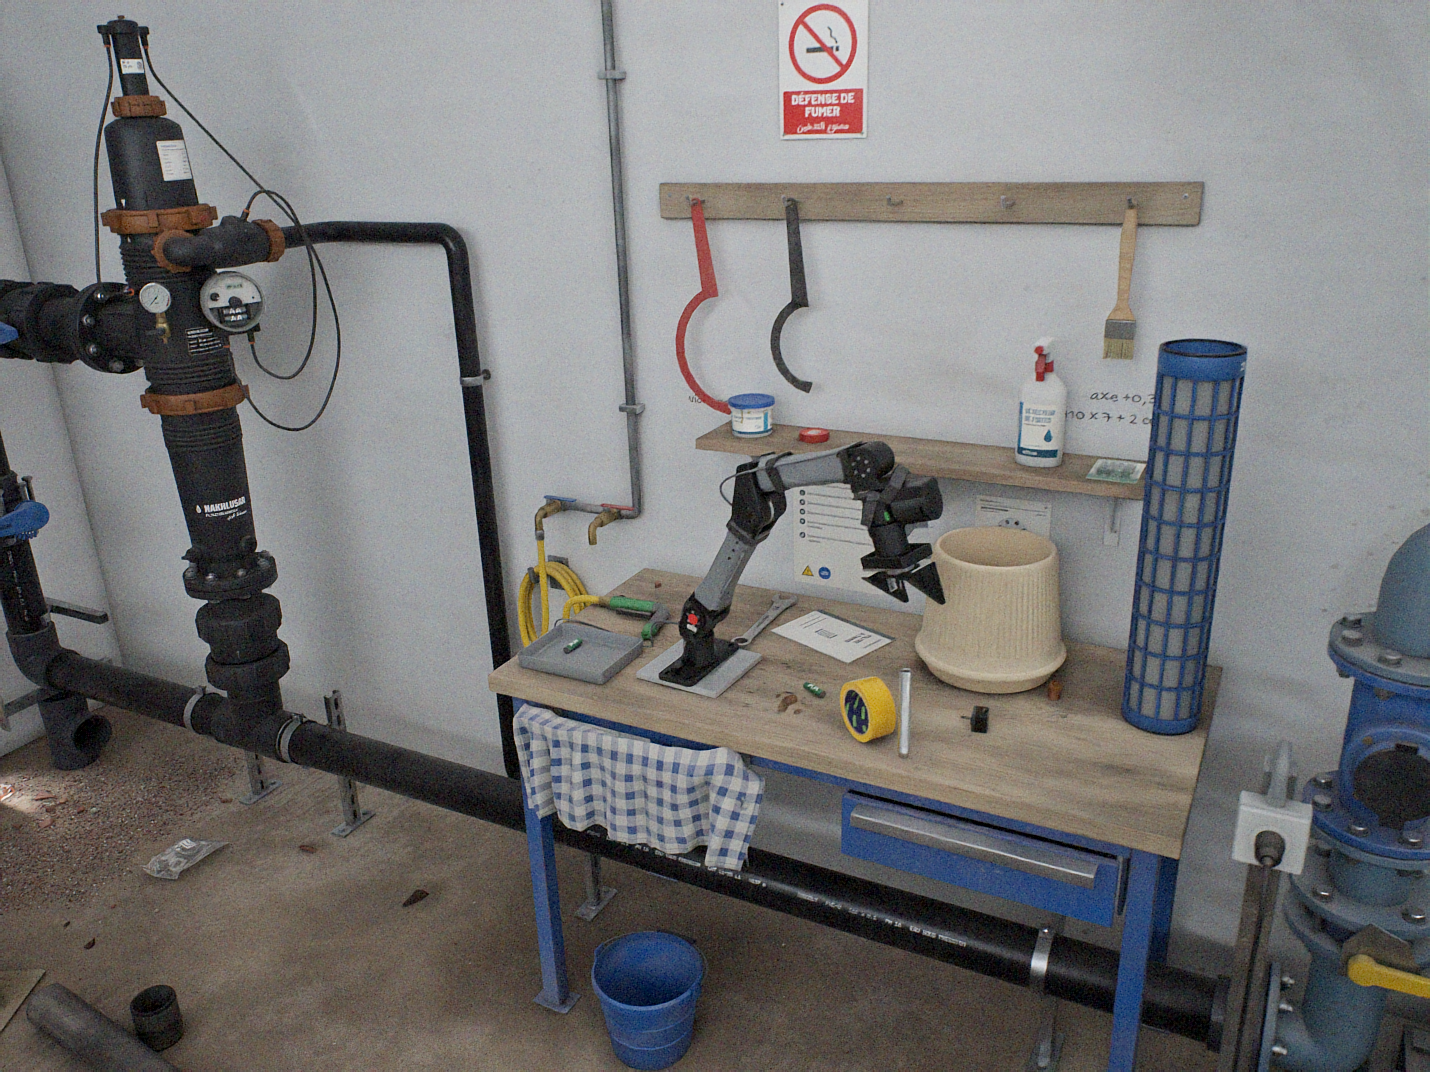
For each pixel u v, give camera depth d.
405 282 2.815
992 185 2.075
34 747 3.666
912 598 2.449
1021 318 2.148
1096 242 2.043
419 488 3.023
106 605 3.875
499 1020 2.496
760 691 2.138
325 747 2.887
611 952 2.437
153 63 2.968
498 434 2.836
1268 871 1.473
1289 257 1.910
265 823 3.225
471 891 2.912
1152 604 1.888
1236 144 1.892
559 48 2.411
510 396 2.779
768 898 2.337
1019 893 1.848
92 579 3.817
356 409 3.036
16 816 3.302
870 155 2.180
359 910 2.858
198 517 2.767
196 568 2.890
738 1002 2.521
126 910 2.890
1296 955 2.308
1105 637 2.276
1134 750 1.903
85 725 3.589
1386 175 1.810
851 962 2.625
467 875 2.974
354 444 3.082
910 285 2.227
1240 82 1.861
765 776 2.797
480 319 2.744
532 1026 2.476
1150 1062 2.326
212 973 2.665
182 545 3.583
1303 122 1.839
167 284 2.558
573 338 2.637
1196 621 1.875
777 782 2.785
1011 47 2.003
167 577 3.675
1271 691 2.159
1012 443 2.235
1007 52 2.009
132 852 3.119
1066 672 2.166
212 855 3.094
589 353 2.630
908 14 2.065
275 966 2.680
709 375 2.501
